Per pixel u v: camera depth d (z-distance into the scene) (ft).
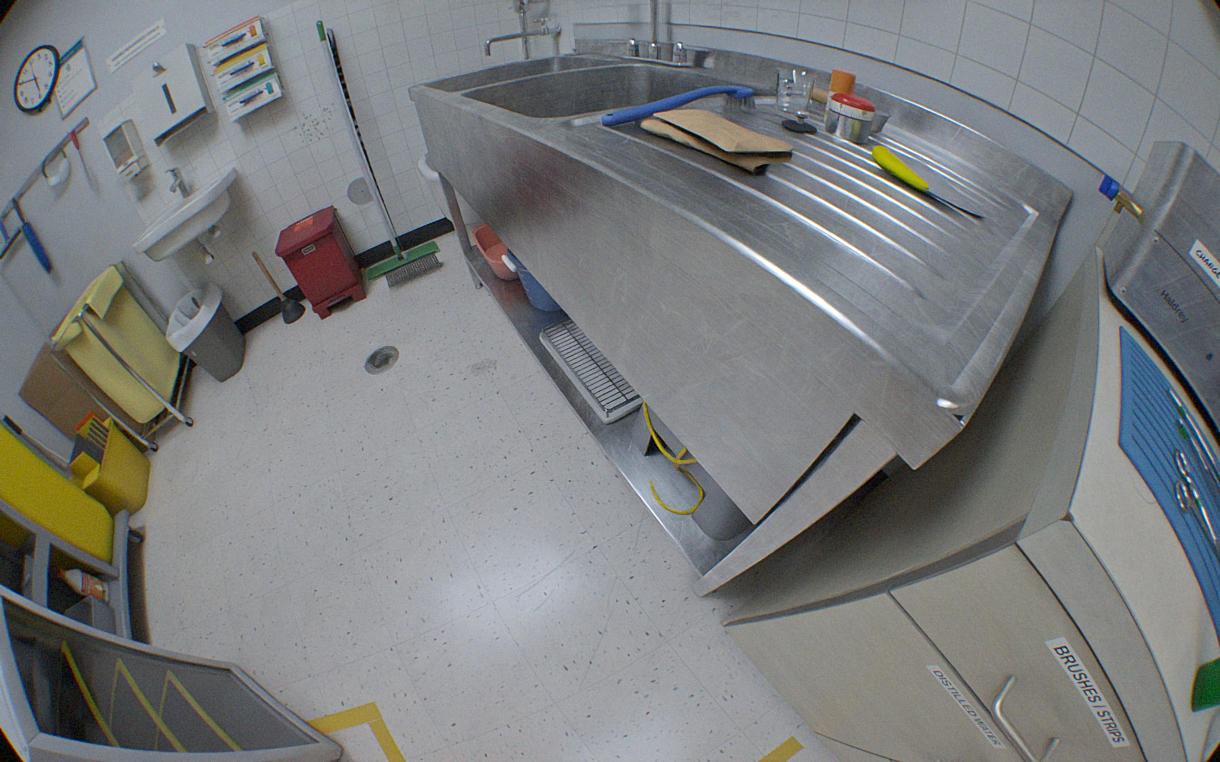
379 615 2.674
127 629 1.508
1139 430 0.335
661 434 2.591
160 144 2.306
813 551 2.720
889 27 1.267
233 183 3.600
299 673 2.183
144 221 2.821
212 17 1.710
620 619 2.741
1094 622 0.235
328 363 4.579
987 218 0.972
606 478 3.541
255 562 2.824
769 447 0.995
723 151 1.063
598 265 1.376
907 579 0.714
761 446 1.027
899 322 0.594
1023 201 1.155
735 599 2.791
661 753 2.006
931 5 0.972
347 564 2.949
